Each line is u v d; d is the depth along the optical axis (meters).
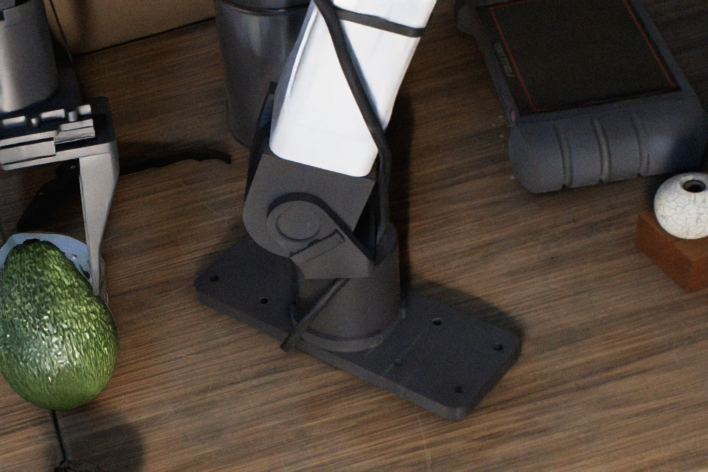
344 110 0.729
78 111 0.730
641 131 0.896
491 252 0.894
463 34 1.068
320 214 0.762
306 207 0.760
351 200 0.762
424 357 0.826
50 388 0.758
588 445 0.773
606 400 0.793
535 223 0.906
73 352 0.749
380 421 0.812
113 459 0.828
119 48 1.140
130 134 1.054
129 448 0.832
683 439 0.764
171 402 0.852
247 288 0.895
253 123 0.994
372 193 0.826
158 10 1.137
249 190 0.768
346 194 0.760
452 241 0.908
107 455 0.831
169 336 0.893
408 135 0.993
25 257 0.757
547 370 0.816
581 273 0.867
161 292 0.924
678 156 0.891
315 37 0.708
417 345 0.834
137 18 1.137
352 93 0.705
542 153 0.898
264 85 0.963
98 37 1.141
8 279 0.759
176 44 1.129
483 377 0.807
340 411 0.823
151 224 0.975
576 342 0.828
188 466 0.814
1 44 0.720
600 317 0.838
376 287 0.814
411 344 0.835
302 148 0.743
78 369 0.754
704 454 0.755
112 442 0.838
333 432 0.812
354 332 0.834
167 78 1.097
